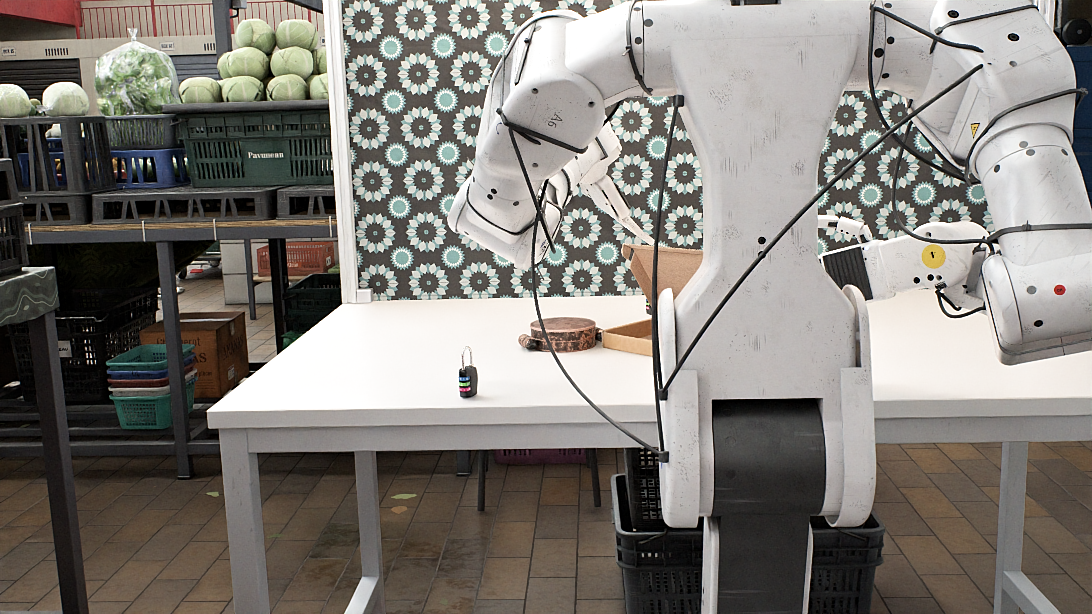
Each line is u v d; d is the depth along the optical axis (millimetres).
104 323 4000
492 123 1160
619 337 1641
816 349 1104
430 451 3445
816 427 1107
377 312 2028
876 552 2332
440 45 2059
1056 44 1019
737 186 1098
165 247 3360
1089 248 959
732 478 1104
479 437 1376
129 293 4496
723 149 1096
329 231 3326
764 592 1180
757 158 1095
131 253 4626
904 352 1582
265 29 3628
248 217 3339
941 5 1060
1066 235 966
